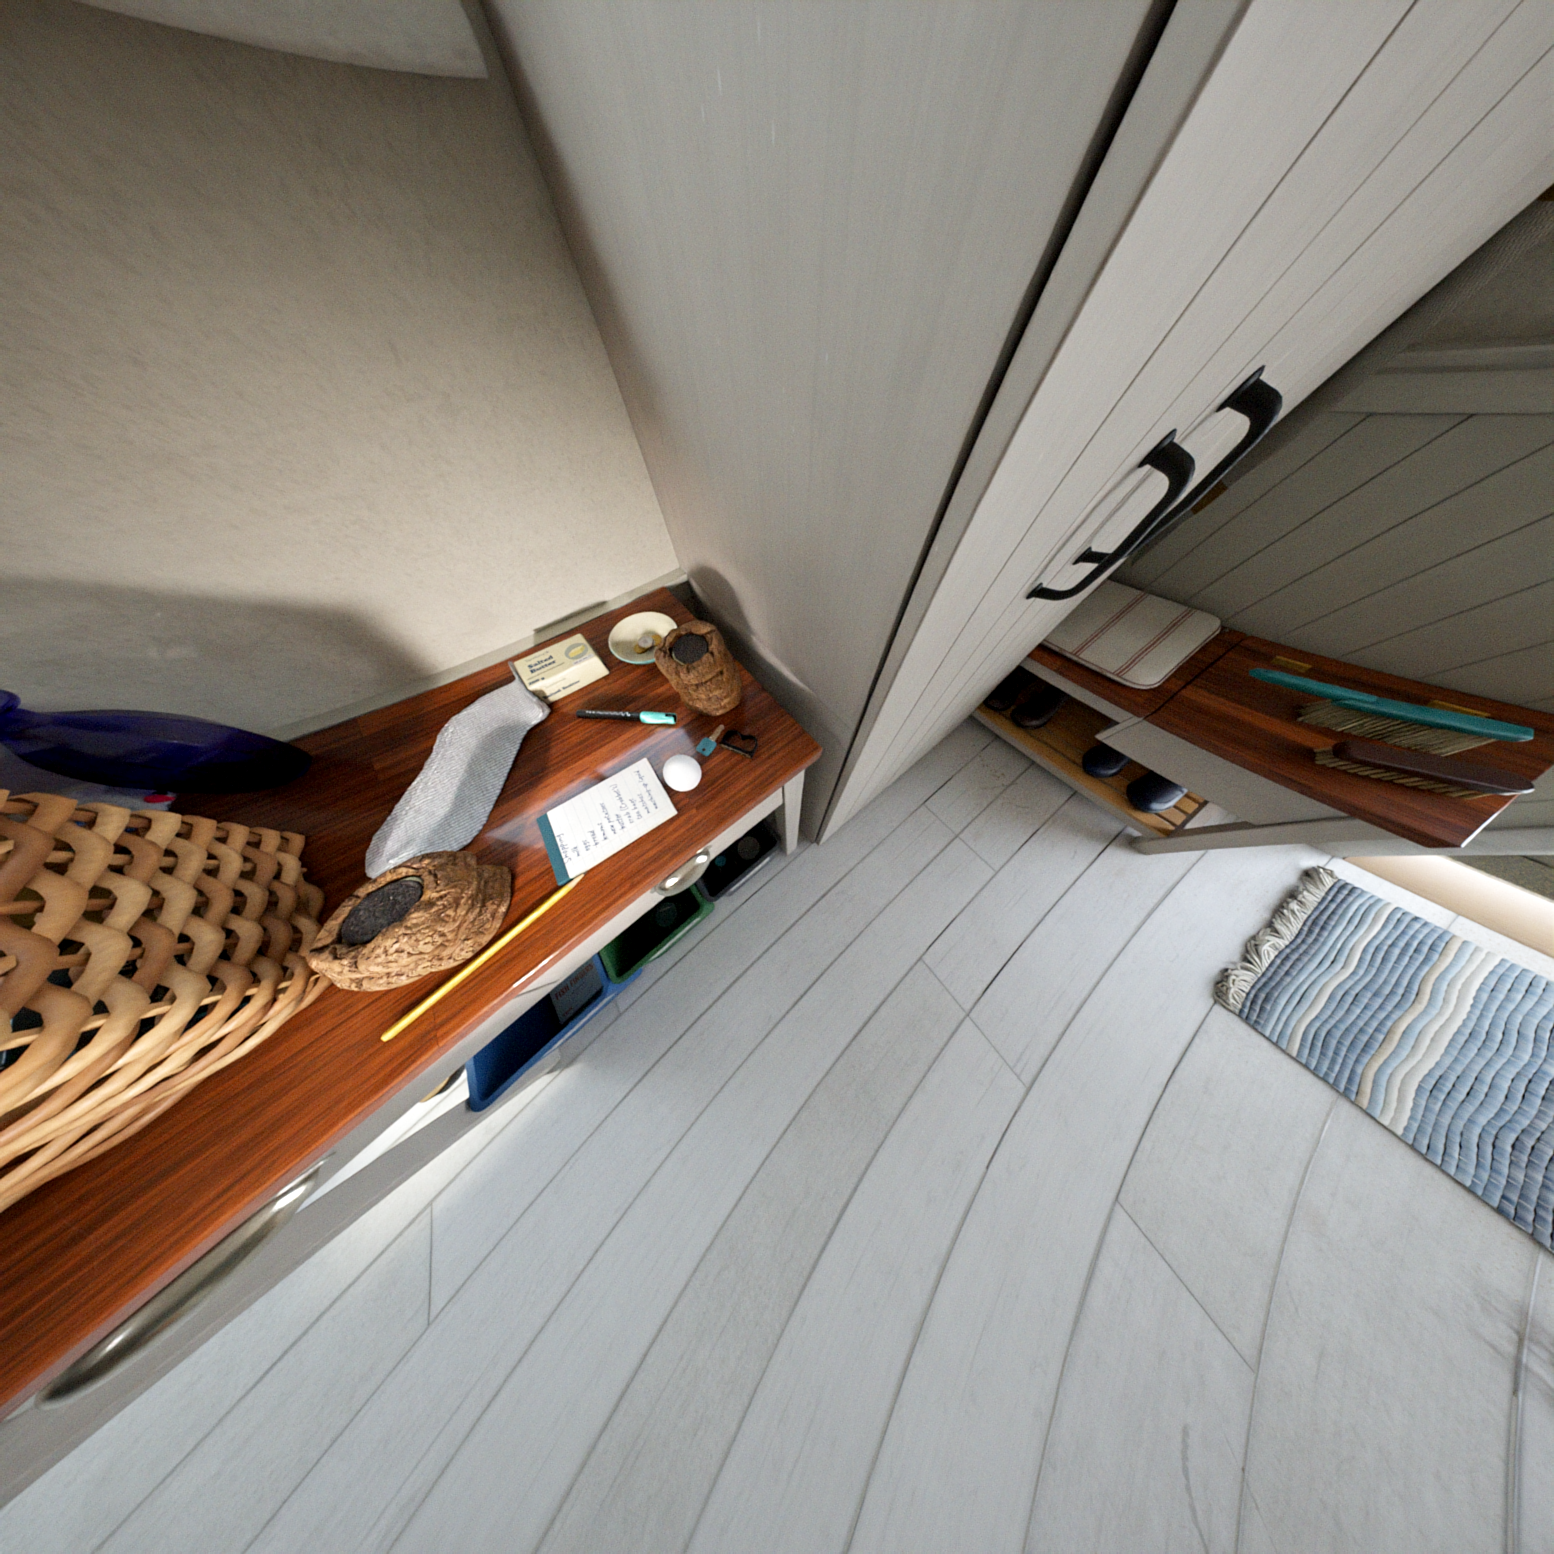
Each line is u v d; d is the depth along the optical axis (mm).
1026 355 156
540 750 461
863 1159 888
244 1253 372
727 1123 917
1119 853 1190
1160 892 1138
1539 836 983
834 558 297
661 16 218
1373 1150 938
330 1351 859
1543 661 863
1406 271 407
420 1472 804
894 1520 760
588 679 505
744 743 457
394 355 359
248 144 305
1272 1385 819
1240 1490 786
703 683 413
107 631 393
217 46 293
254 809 437
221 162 305
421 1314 858
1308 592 939
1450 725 819
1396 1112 960
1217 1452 794
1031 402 161
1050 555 366
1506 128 298
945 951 1063
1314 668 960
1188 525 985
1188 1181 896
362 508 399
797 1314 818
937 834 1226
